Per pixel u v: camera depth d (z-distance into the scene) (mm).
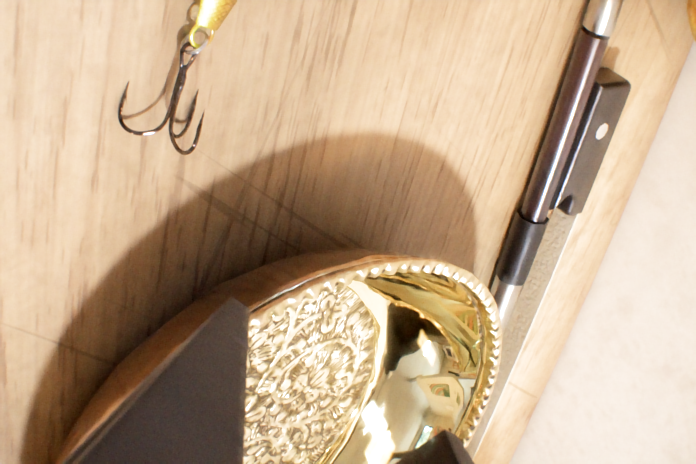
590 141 282
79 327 208
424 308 277
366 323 280
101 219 195
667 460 359
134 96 183
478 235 294
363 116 230
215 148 205
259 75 201
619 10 256
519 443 421
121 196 195
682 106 329
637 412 367
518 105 269
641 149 335
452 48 237
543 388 398
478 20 237
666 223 343
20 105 168
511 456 419
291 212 232
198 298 228
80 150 182
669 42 306
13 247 184
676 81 324
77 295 202
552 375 399
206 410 50
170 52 183
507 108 266
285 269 214
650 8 287
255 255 233
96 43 171
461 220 283
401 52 226
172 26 180
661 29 298
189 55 186
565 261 344
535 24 253
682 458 353
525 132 279
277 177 222
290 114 214
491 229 297
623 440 375
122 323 216
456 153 263
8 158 172
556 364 397
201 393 51
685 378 347
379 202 253
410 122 242
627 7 278
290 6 196
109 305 210
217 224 218
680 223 338
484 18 238
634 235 355
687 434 350
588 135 279
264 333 251
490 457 404
